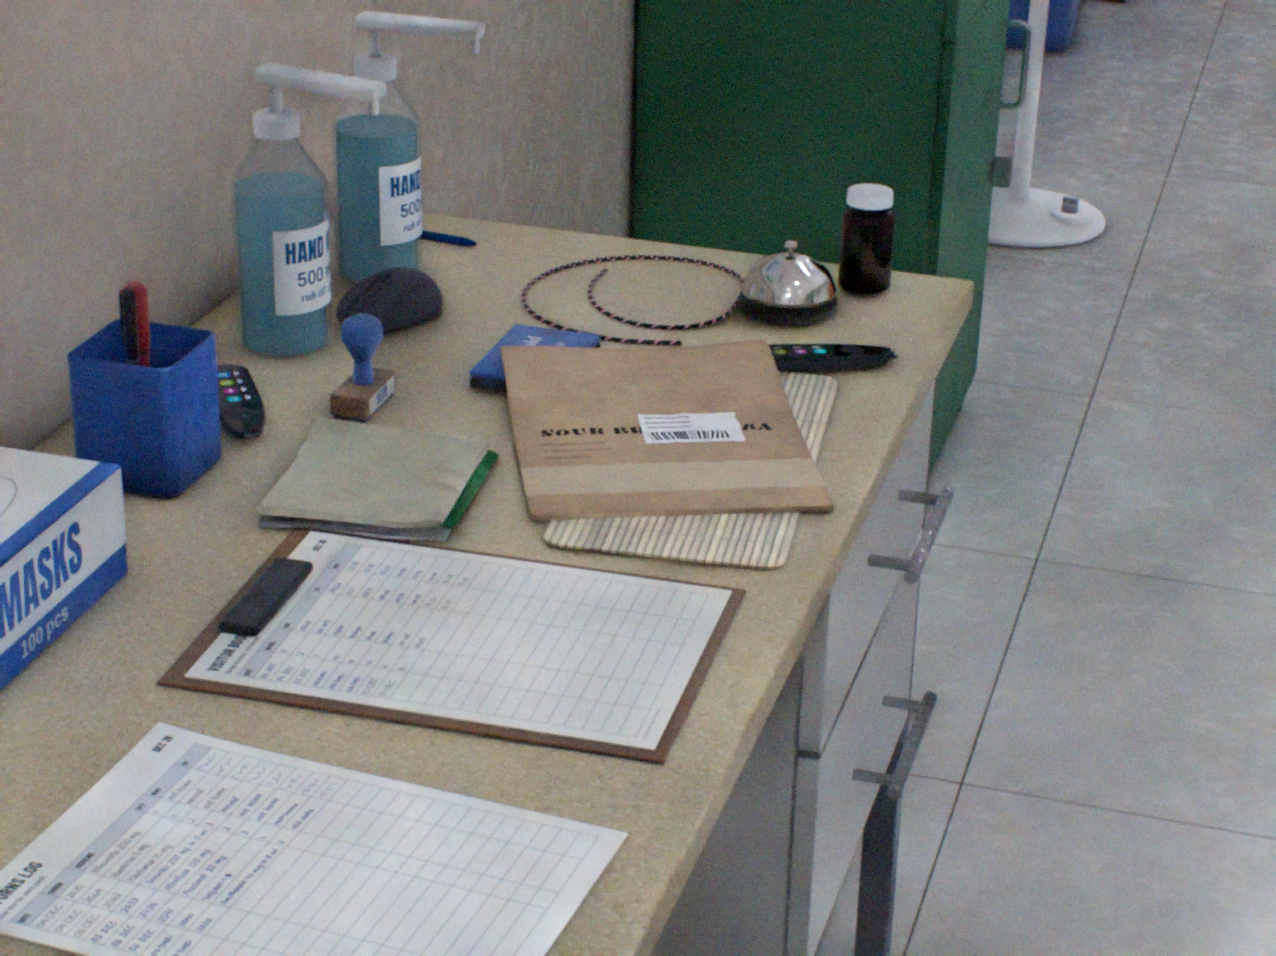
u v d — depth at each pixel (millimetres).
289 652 1542
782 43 3163
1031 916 2591
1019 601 3237
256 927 1283
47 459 1614
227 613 1570
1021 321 4162
